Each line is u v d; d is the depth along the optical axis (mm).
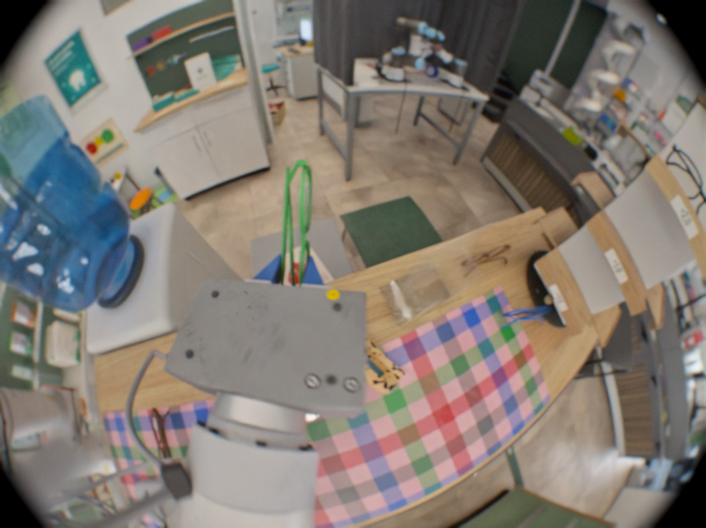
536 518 334
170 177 1344
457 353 318
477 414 270
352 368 112
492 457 231
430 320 343
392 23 1167
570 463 699
